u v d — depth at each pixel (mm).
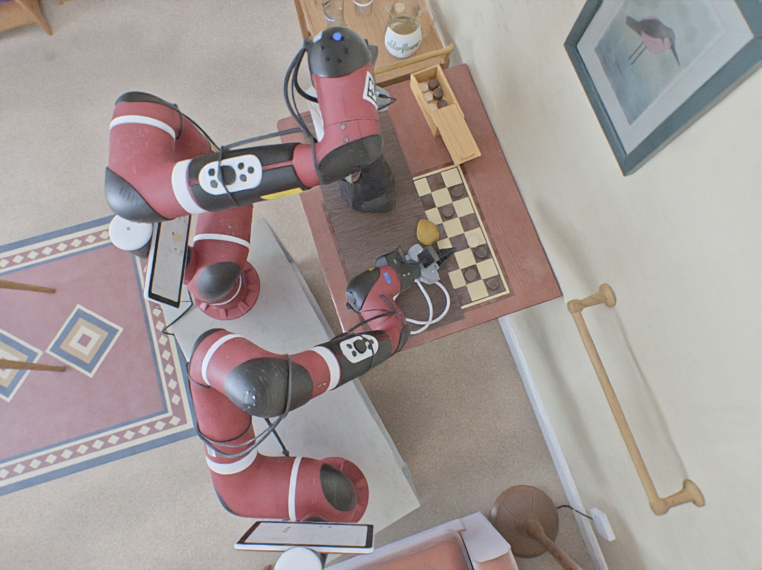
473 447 2043
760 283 729
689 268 869
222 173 749
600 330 1276
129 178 805
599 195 1073
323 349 936
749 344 790
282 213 2232
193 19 2420
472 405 2075
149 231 958
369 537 963
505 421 2064
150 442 2031
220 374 845
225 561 1950
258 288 1544
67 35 2396
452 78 1553
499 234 1456
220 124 2313
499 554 1420
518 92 1289
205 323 1531
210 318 1534
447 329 1400
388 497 1438
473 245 1438
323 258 1437
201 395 931
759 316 752
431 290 1419
